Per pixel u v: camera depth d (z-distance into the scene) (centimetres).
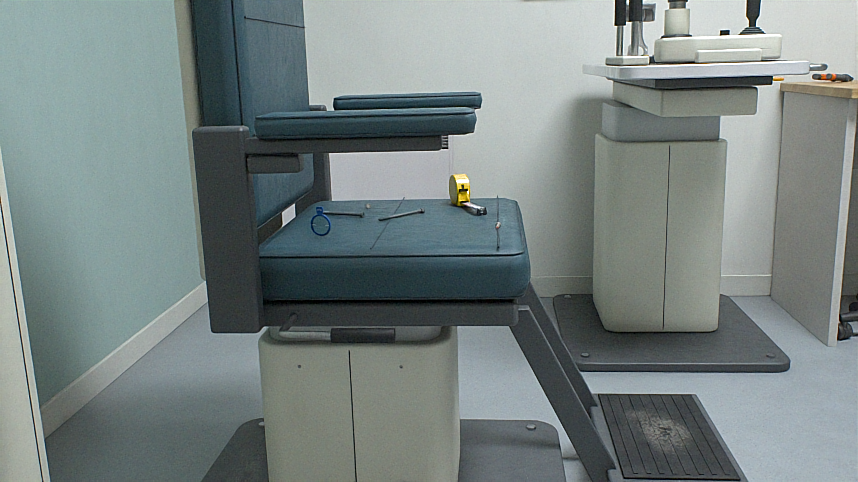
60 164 197.5
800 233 249.3
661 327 236.9
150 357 238.9
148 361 235.6
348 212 155.7
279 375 139.6
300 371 139.0
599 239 249.7
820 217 233.8
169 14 264.9
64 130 199.5
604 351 224.2
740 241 276.9
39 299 187.8
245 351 241.3
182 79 123.1
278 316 128.0
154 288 250.9
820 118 232.9
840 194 220.1
